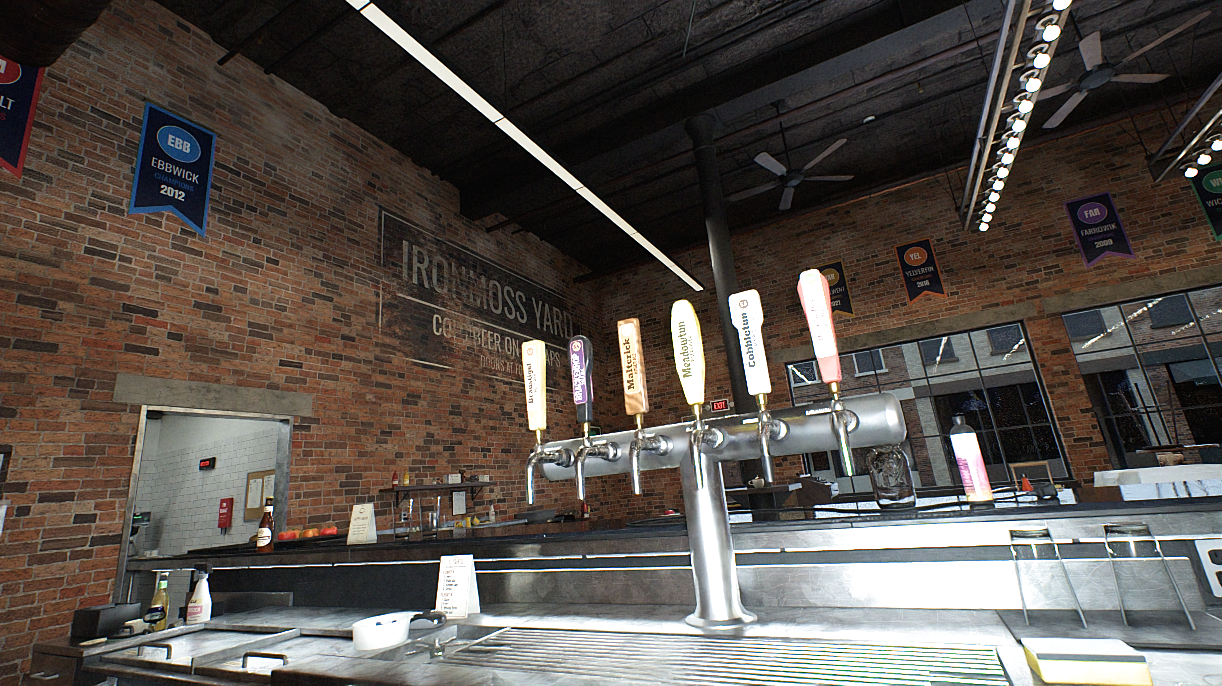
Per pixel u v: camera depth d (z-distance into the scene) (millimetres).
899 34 5159
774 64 5837
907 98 6722
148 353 4019
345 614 1901
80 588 3435
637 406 1113
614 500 9844
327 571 2303
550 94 6010
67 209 3776
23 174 3610
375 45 5224
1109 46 6164
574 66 5715
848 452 871
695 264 10235
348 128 6161
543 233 9298
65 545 3416
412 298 6483
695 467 987
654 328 10387
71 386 3600
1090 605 938
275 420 4833
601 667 896
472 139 6629
